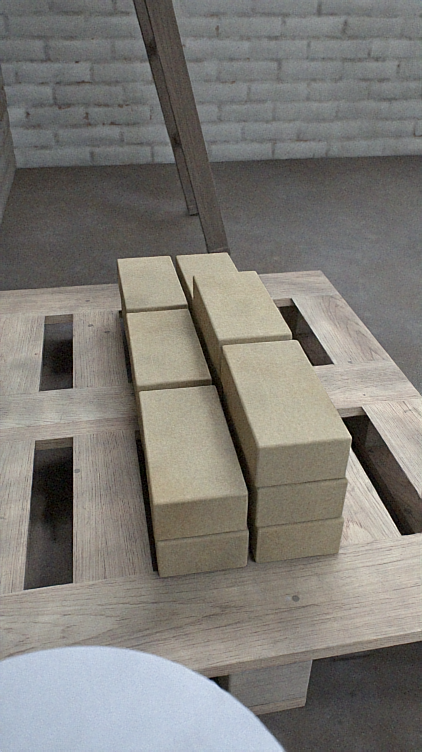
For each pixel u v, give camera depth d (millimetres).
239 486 736
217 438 809
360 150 2986
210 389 902
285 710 764
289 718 756
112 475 932
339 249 2014
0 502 882
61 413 1058
